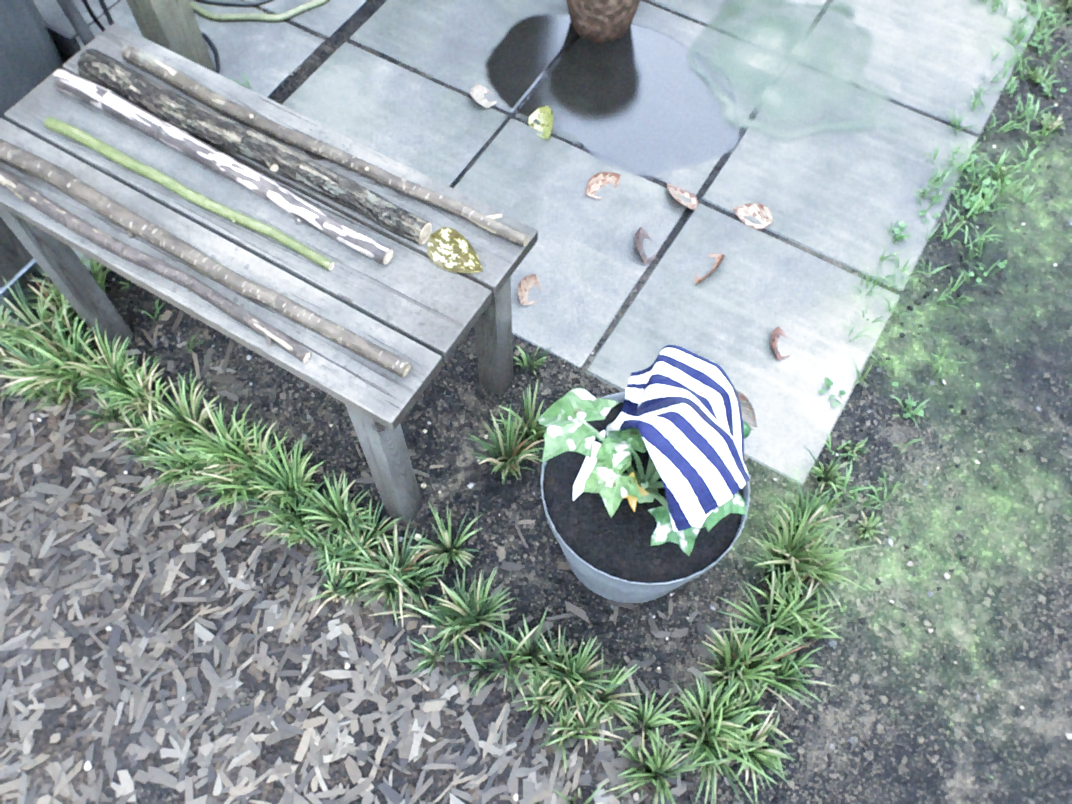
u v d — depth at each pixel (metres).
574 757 1.353
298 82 1.996
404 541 1.446
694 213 1.835
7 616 1.443
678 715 1.387
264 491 1.499
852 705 1.397
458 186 1.862
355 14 2.100
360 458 1.579
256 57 2.028
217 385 1.643
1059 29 2.105
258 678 1.404
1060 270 1.785
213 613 1.449
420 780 1.338
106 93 1.302
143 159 1.293
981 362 1.685
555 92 1.989
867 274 1.772
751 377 1.660
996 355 1.692
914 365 1.680
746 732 1.333
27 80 1.744
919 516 1.542
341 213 1.267
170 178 1.260
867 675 1.418
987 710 1.396
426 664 1.401
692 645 1.435
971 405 1.644
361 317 1.173
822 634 1.448
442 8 2.109
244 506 1.532
